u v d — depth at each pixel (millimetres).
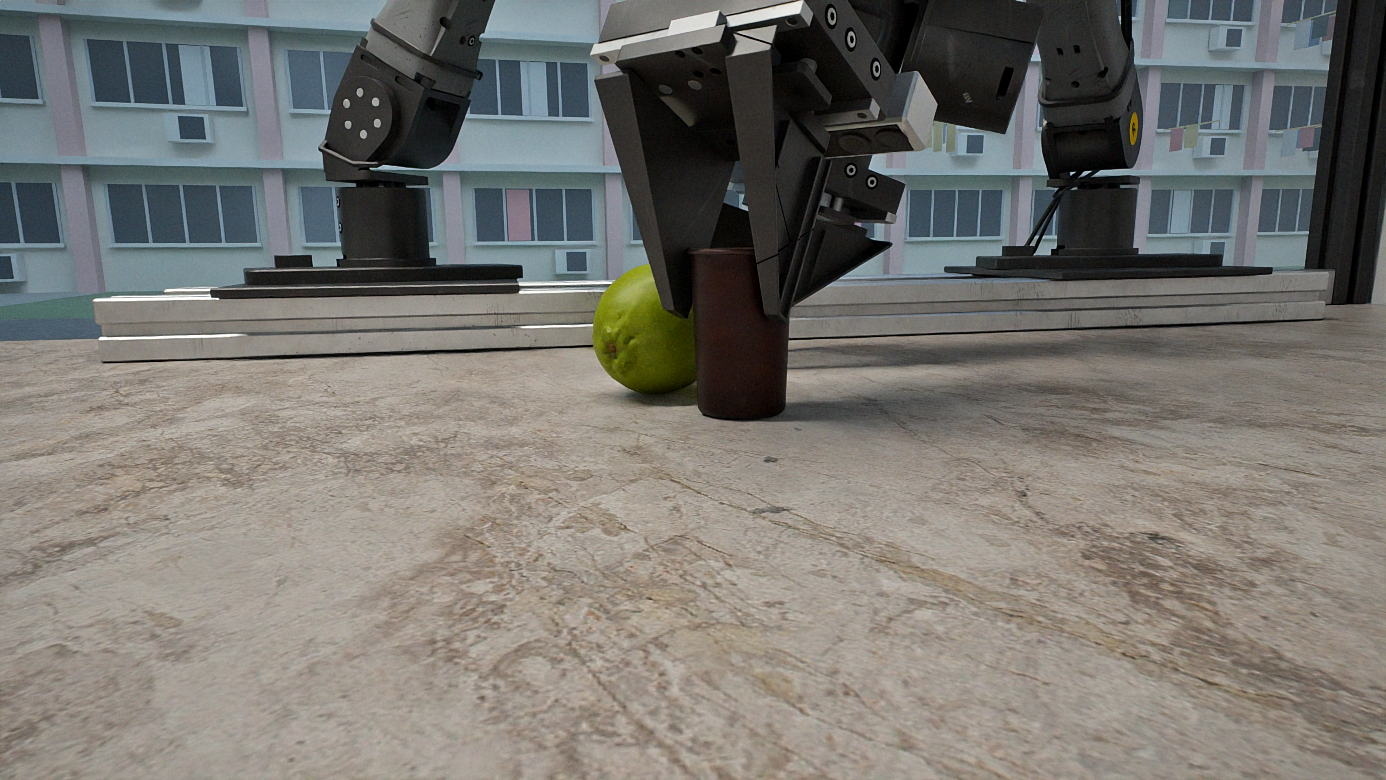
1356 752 128
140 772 126
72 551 216
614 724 135
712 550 211
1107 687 146
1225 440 319
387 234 625
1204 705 140
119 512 247
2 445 332
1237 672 151
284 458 307
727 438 330
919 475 276
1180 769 123
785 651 159
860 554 207
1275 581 190
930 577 193
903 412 376
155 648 164
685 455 304
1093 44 657
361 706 142
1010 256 782
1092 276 681
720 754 127
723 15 314
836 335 659
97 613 180
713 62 319
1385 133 886
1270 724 135
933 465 288
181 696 146
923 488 261
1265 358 528
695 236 379
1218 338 632
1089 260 747
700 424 356
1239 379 453
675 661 155
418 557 208
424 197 650
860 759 126
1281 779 121
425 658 158
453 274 643
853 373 487
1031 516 234
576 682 148
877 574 195
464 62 616
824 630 167
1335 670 151
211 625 173
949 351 578
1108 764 125
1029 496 252
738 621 171
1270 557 204
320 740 132
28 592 191
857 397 413
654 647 161
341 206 628
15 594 190
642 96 345
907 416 368
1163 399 400
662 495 257
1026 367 503
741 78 308
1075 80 688
